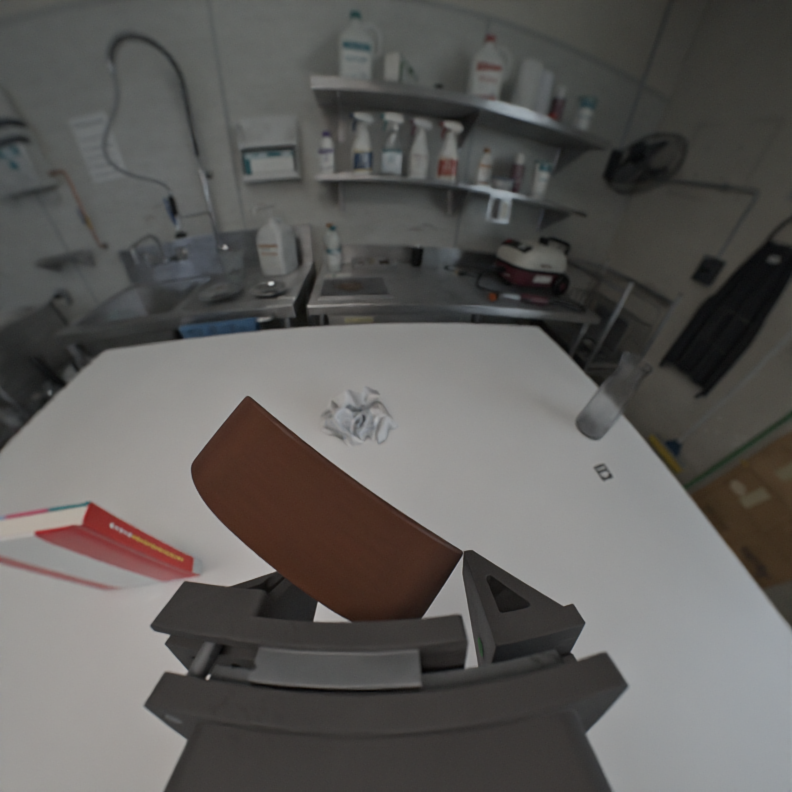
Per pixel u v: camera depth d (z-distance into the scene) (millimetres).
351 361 675
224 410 521
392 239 1344
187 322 847
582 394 644
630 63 725
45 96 519
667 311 1154
